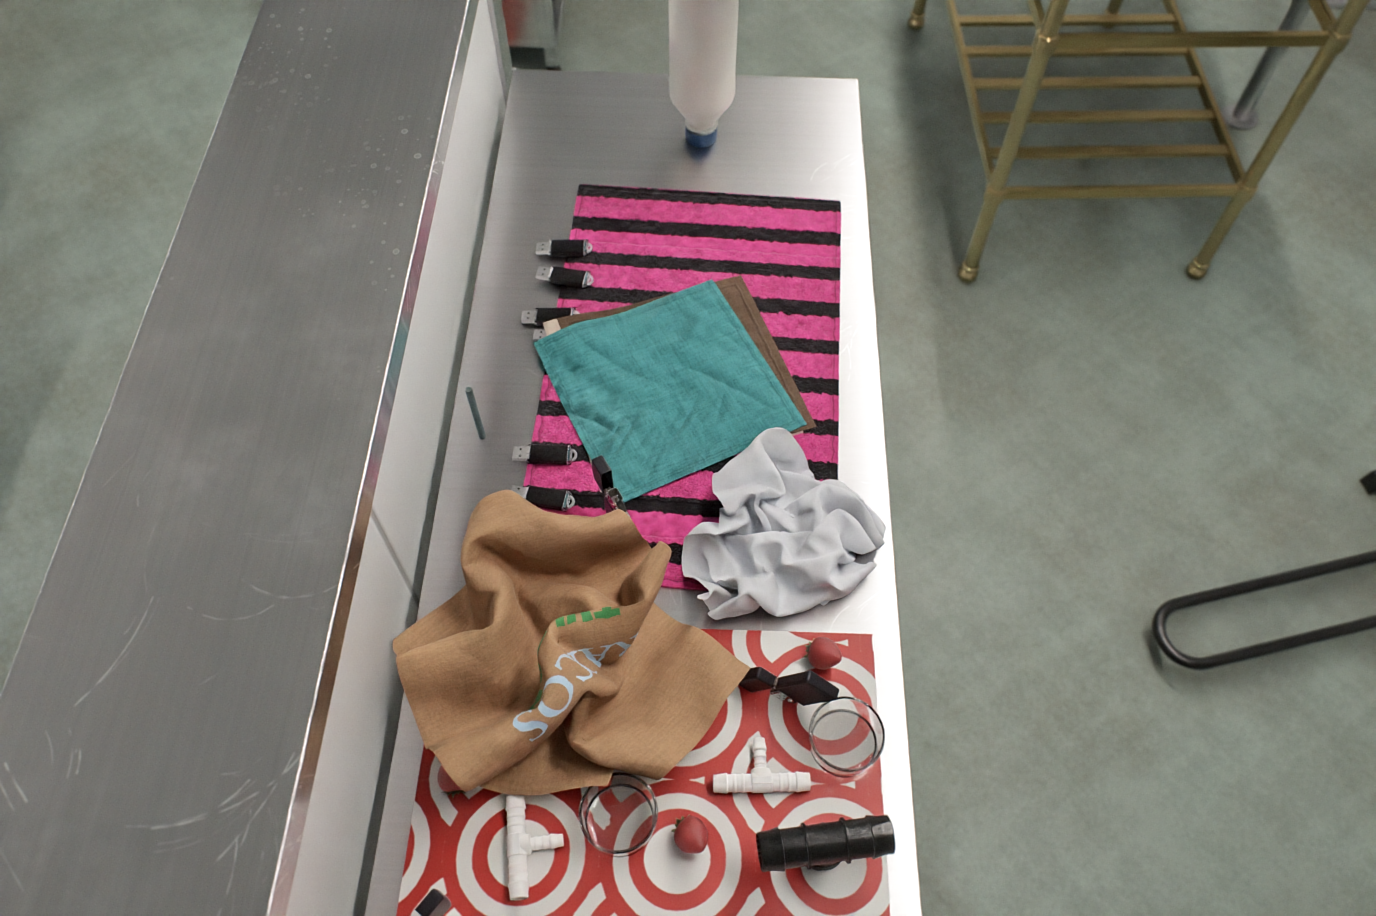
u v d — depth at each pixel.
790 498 0.899
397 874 0.745
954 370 2.269
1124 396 2.239
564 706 0.724
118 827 0.543
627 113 1.152
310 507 0.641
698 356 0.975
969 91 2.334
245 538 0.629
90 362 2.249
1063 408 2.221
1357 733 1.870
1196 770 1.832
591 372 0.963
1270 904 1.721
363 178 0.784
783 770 0.786
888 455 2.156
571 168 1.108
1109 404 2.228
